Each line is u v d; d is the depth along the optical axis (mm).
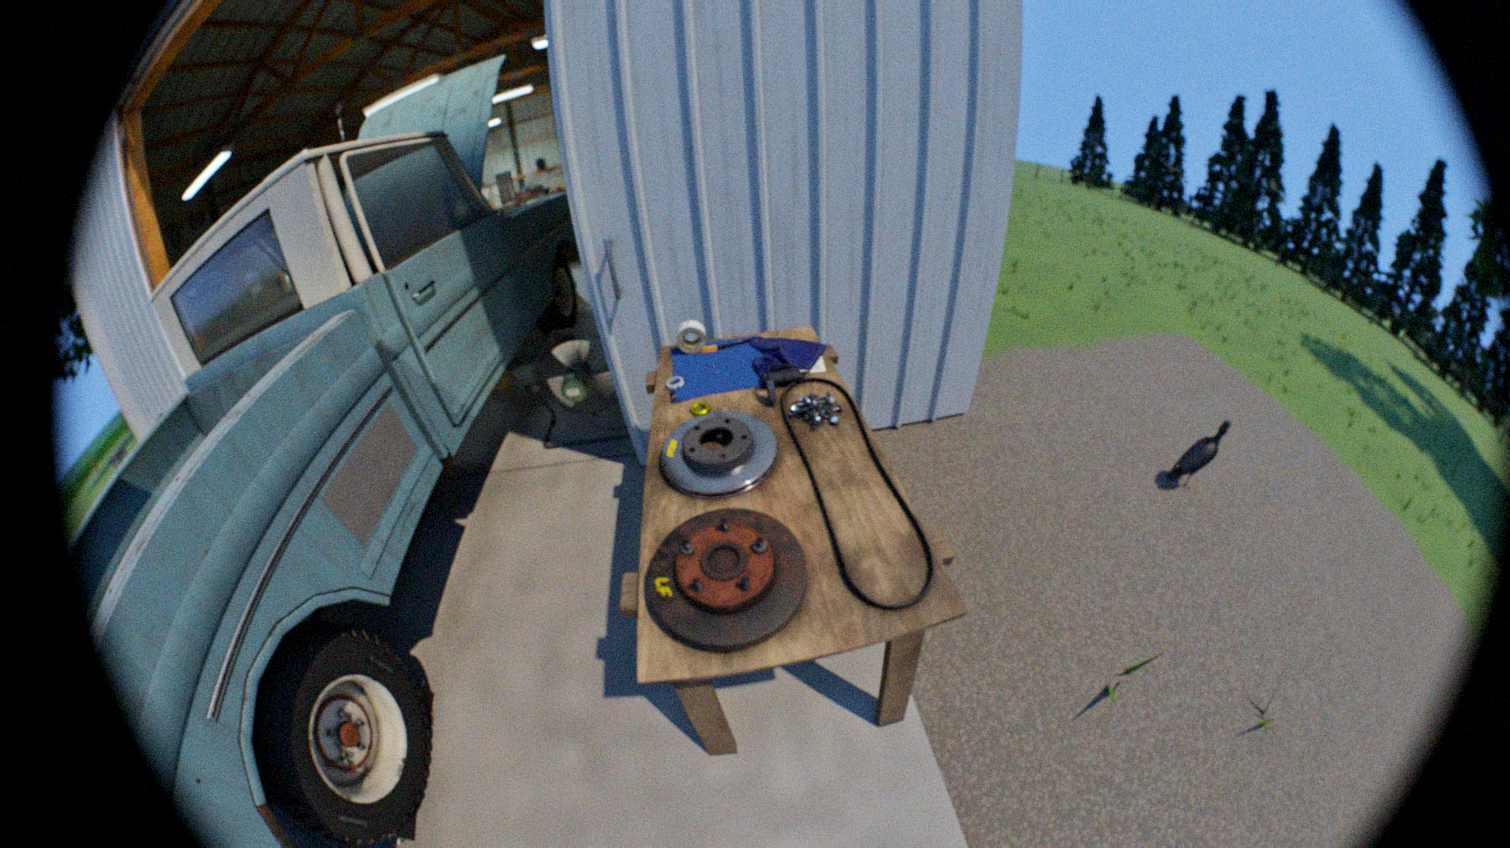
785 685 1166
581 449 2165
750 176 1367
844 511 876
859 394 2042
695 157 1271
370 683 661
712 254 1508
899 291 1760
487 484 1919
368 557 785
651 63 1058
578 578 1492
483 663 1120
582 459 2097
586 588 1456
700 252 1494
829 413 1165
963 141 1403
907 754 941
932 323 1891
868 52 1155
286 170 540
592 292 1483
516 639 1231
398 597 1267
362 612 1148
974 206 1580
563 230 2964
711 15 997
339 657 578
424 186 1890
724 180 1356
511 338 2010
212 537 265
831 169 1403
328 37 1765
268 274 2784
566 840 668
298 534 538
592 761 905
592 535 1681
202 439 714
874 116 1296
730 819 796
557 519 1748
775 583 684
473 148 1946
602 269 1442
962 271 1737
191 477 235
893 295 1766
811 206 1475
